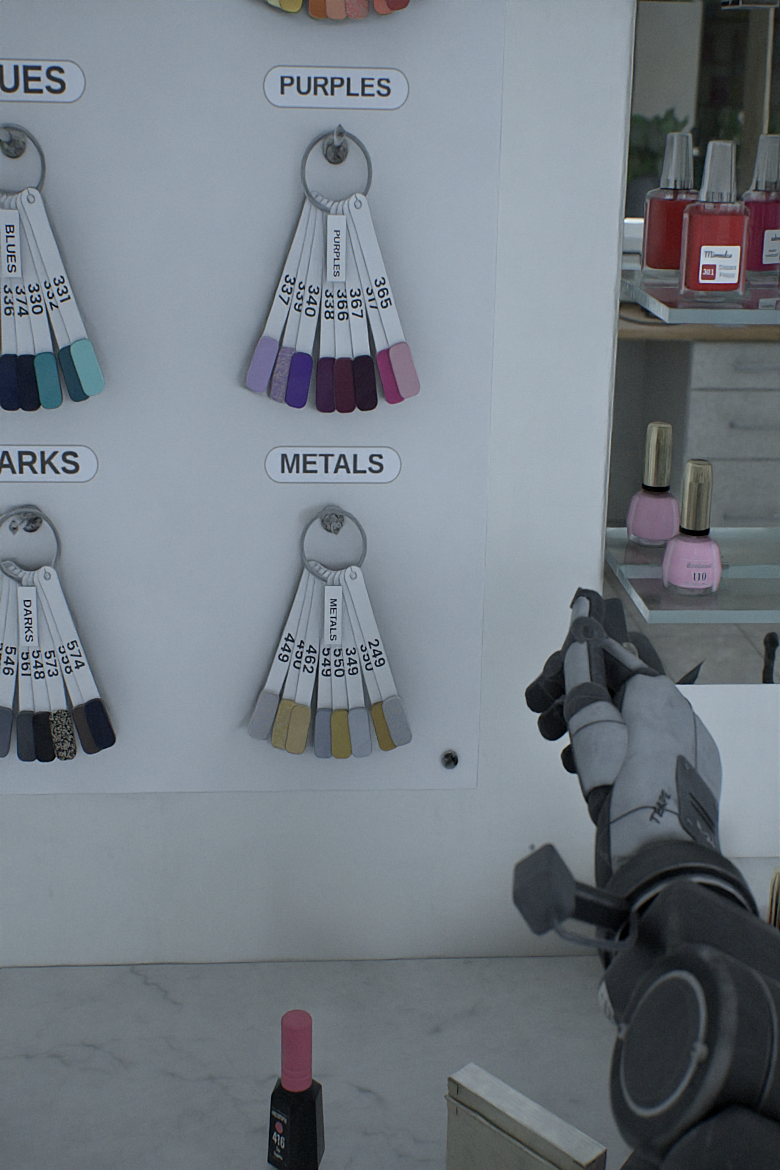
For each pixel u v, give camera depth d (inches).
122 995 39.82
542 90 36.04
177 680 38.47
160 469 37.01
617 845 24.55
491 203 35.91
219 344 36.32
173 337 36.19
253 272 35.93
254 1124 35.13
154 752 38.94
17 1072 36.72
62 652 37.15
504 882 41.50
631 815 24.68
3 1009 39.12
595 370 37.93
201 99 34.81
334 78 34.90
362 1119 35.38
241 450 37.03
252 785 39.38
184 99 34.78
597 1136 35.01
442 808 40.78
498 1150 31.72
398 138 35.36
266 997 39.89
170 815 40.25
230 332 36.26
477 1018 39.23
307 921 41.37
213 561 37.72
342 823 40.68
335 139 33.34
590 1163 30.07
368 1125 35.18
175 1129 34.90
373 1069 37.14
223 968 41.11
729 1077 19.68
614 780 25.48
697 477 36.25
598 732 26.00
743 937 22.67
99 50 34.37
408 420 37.15
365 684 38.88
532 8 35.54
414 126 35.32
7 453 36.63
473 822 40.95
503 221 36.79
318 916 41.35
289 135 35.16
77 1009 39.20
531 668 39.90
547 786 40.84
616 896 23.23
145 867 40.59
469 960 41.76
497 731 40.31
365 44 34.76
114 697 38.47
